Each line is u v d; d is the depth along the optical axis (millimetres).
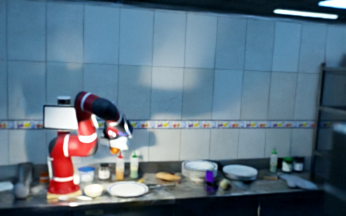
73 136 2231
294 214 2703
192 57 2846
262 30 2973
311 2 5473
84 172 2575
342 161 433
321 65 3139
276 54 3039
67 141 2204
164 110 2848
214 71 2915
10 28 2467
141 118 2808
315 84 3185
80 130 2093
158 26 2738
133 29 2692
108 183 2597
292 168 3205
